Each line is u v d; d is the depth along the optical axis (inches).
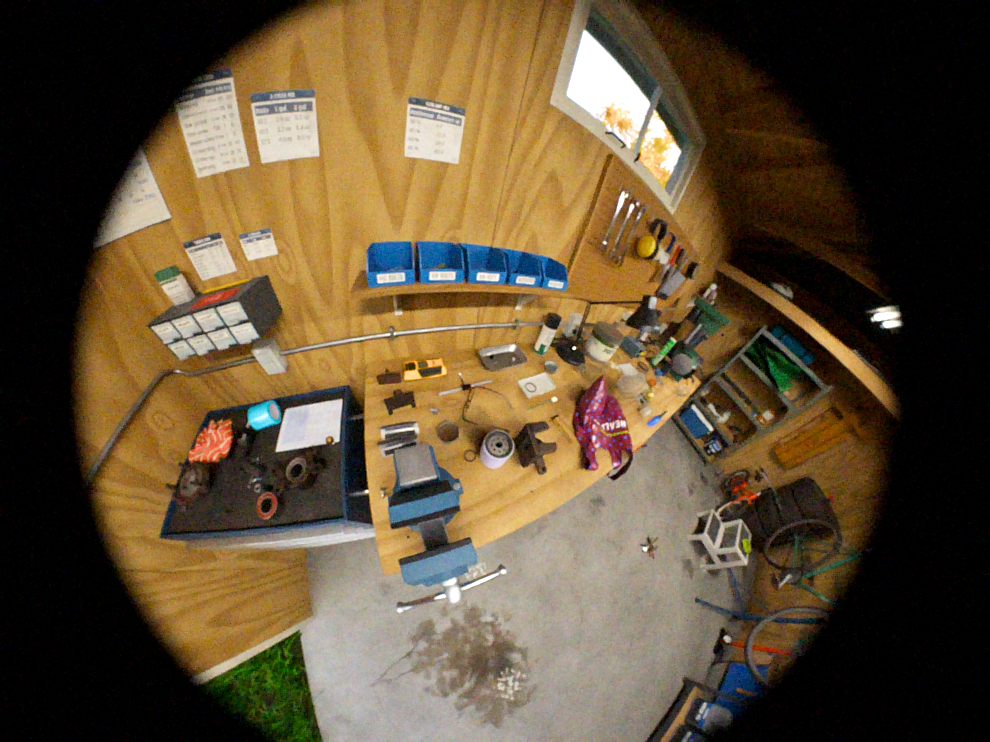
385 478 16.14
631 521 45.72
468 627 24.95
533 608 29.05
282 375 19.84
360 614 22.05
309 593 21.16
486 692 15.23
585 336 42.48
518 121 10.23
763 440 44.78
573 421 25.42
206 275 7.84
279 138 5.13
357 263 15.89
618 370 37.25
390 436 19.06
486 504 16.53
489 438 18.12
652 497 51.89
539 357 33.91
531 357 33.42
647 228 22.91
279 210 8.81
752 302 44.19
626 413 28.61
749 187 17.65
